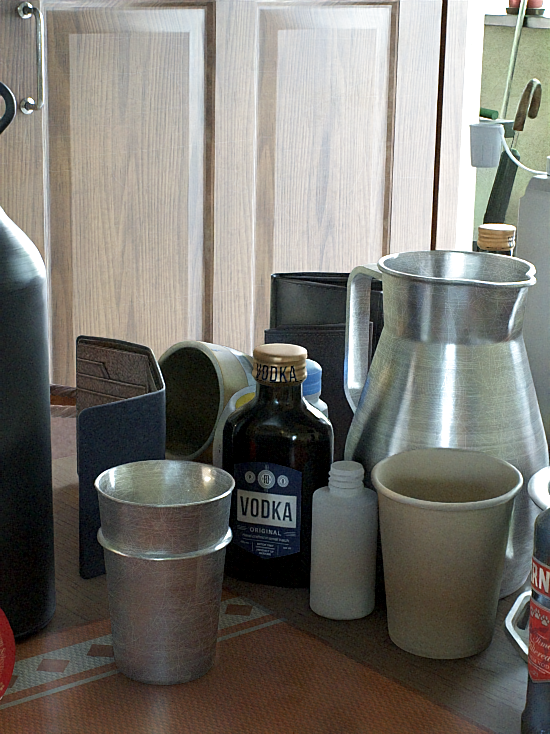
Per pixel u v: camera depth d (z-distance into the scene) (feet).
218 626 2.785
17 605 2.680
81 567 2.980
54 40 8.228
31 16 8.078
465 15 10.219
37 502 2.682
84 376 3.485
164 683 2.555
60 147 8.386
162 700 2.506
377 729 2.426
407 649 2.714
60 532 3.241
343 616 2.833
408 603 2.675
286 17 9.184
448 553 2.606
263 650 2.693
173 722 2.435
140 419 3.010
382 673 2.616
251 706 2.492
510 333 2.847
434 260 3.037
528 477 2.867
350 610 2.831
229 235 9.232
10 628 2.421
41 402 2.662
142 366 3.385
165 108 8.754
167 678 2.549
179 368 3.713
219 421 3.433
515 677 2.630
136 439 3.014
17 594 2.676
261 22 9.084
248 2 8.952
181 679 2.557
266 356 2.880
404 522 2.616
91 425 2.927
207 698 2.516
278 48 9.176
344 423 3.575
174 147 8.851
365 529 2.800
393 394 2.859
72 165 8.445
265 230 9.429
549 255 3.555
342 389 3.553
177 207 8.956
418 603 2.661
